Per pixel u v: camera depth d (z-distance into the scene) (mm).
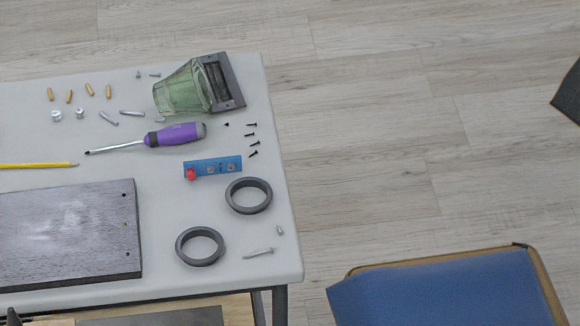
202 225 1723
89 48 3254
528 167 2761
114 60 3206
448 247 2624
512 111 2895
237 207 1720
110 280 1667
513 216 2664
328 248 2662
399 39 3129
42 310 1676
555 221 2640
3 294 1677
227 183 1776
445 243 2633
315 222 2720
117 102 1931
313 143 2898
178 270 1670
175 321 2150
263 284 1659
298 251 1669
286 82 3064
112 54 3224
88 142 1873
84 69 3194
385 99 2976
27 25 3357
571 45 3035
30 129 1910
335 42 3151
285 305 1717
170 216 1743
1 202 1780
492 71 3002
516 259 2206
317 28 3199
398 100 2968
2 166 1850
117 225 1720
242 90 1916
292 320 2536
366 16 3210
